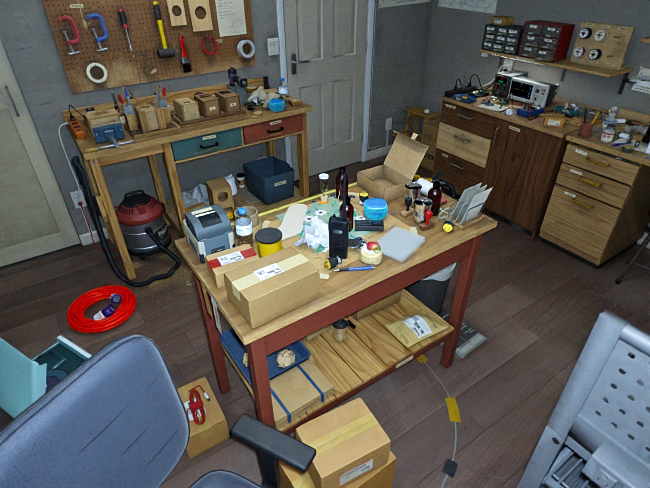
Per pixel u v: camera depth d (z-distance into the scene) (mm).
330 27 3430
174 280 2796
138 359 1004
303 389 1694
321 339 1974
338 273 1455
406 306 2148
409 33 3888
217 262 1416
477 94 3313
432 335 1987
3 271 2894
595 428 861
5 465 782
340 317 1497
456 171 3480
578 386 859
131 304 2520
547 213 2932
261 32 3140
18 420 822
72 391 884
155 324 2471
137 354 1002
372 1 3512
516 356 2250
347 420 1548
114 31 2615
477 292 2666
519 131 2908
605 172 2537
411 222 1716
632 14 2681
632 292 2650
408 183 1803
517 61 3391
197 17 2834
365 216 1757
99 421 941
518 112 2946
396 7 3683
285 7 3155
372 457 1477
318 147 3931
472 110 3166
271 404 1488
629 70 2746
